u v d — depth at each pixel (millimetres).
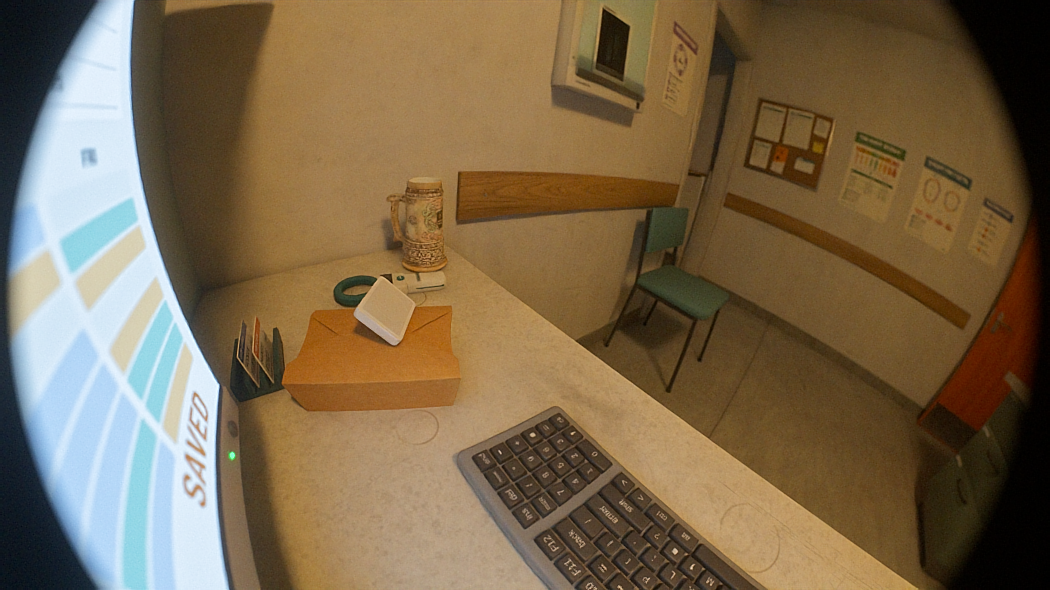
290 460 229
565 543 198
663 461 292
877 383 1436
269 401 280
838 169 1463
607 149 1055
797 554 173
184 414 90
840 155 1418
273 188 473
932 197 911
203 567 51
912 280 1145
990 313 608
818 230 1701
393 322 318
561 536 201
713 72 1973
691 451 303
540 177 894
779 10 1312
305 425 269
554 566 180
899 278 1231
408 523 210
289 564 147
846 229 1528
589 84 775
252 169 427
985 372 594
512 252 994
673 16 917
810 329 1900
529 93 746
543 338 471
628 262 1558
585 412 350
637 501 232
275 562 144
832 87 1280
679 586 161
